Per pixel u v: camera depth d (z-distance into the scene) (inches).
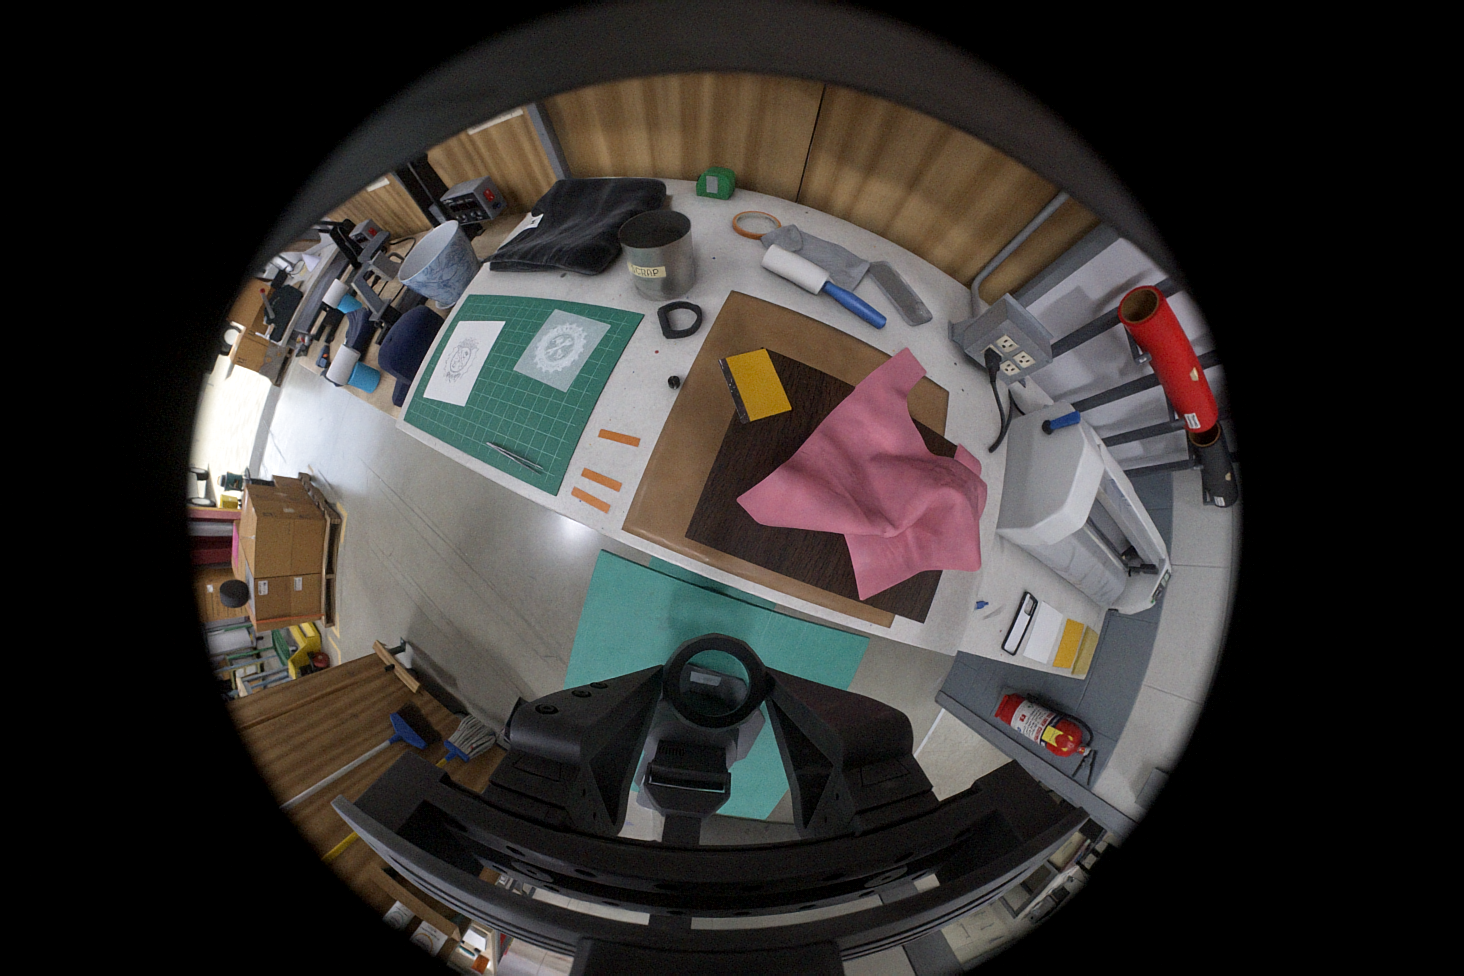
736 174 16.70
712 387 16.46
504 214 23.56
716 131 12.43
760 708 16.90
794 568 15.89
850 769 1.99
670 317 16.74
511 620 50.24
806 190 16.43
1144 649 11.72
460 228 15.12
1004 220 9.65
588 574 50.89
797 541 15.97
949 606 15.78
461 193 13.90
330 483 51.70
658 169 17.34
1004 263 12.92
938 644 15.64
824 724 2.48
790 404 16.39
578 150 14.82
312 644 43.19
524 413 16.27
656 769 11.34
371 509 51.30
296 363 55.68
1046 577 19.73
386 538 50.90
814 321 16.77
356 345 19.78
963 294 17.24
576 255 14.33
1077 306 11.16
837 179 14.18
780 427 16.31
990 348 13.20
